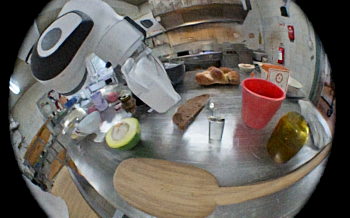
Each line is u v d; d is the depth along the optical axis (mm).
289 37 520
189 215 80
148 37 2383
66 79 79
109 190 137
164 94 125
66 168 239
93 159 216
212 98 328
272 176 83
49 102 3430
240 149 157
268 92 168
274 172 86
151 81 112
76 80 114
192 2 1144
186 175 126
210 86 407
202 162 164
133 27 116
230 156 154
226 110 260
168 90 128
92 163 203
